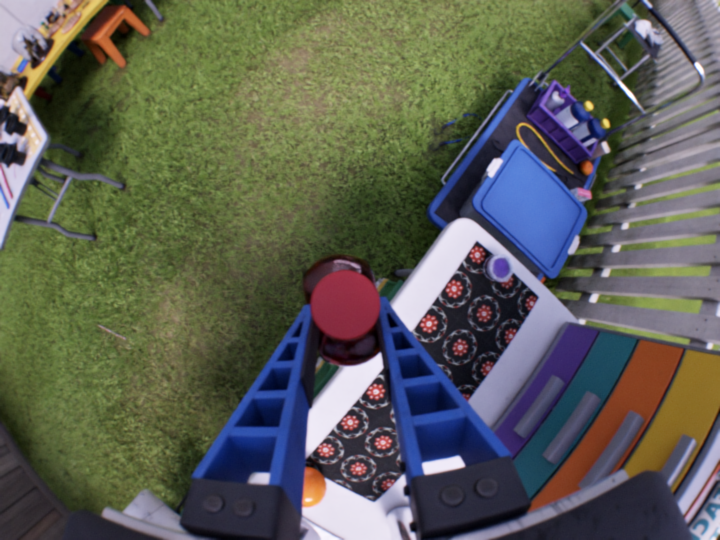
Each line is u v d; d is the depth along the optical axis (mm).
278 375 89
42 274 1092
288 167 1208
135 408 1136
